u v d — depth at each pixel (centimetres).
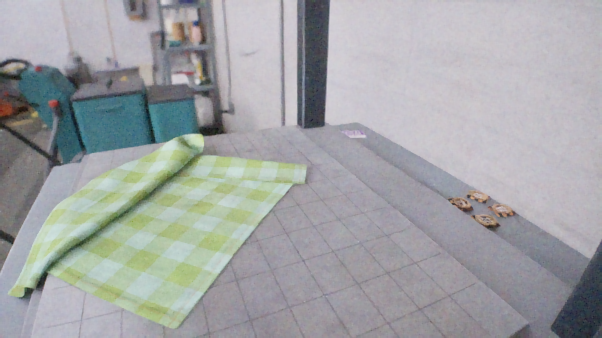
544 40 41.4
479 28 50.7
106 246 35.4
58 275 30.9
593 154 38.2
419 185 51.6
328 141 68.1
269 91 161.8
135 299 29.0
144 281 31.0
